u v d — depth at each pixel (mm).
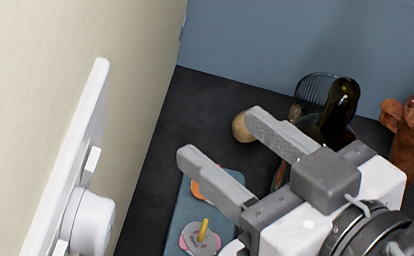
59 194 565
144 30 850
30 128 472
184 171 690
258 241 615
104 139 780
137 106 976
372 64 1260
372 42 1229
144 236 1201
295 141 689
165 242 1185
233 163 1278
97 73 614
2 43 373
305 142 687
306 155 631
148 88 1042
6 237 485
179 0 1126
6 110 411
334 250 605
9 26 376
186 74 1353
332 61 1276
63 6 470
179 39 1284
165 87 1283
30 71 437
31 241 542
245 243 630
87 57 584
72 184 603
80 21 527
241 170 1273
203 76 1355
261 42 1282
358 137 1326
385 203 642
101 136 681
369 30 1213
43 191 559
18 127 444
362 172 645
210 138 1296
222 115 1320
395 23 1192
